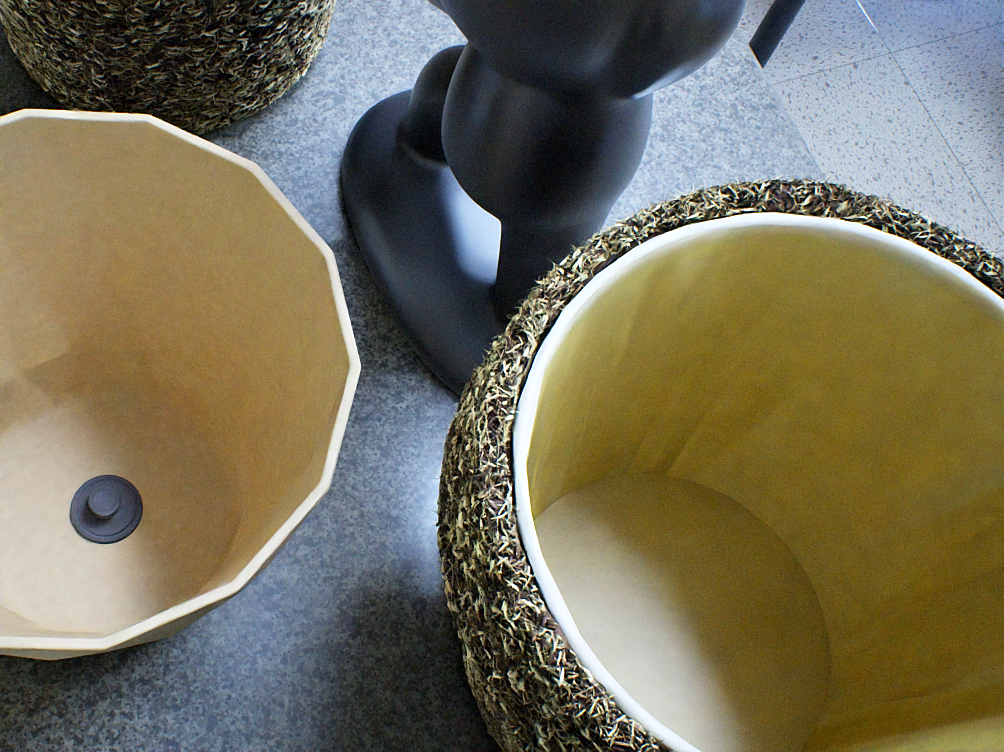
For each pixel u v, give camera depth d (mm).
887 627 407
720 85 548
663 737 284
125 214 401
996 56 1755
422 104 473
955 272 338
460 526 316
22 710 427
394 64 542
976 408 357
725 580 446
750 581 446
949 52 1752
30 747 422
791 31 1750
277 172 517
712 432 432
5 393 443
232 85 490
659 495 457
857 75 1727
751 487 448
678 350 390
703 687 430
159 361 448
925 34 1762
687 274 354
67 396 463
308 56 519
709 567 448
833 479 418
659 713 426
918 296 349
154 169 385
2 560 440
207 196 385
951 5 1786
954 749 331
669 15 320
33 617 431
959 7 1785
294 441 388
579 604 439
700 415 425
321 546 456
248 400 427
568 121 376
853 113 1701
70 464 455
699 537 452
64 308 431
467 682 440
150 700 431
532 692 297
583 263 331
